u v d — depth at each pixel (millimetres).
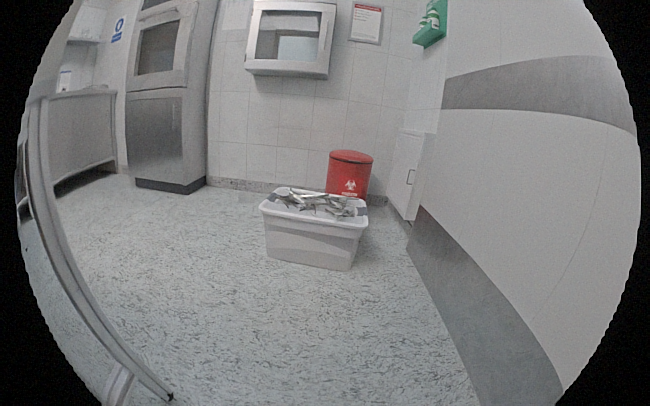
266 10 1067
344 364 490
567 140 265
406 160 1198
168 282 647
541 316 260
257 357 473
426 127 1122
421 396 375
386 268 955
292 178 1633
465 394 347
